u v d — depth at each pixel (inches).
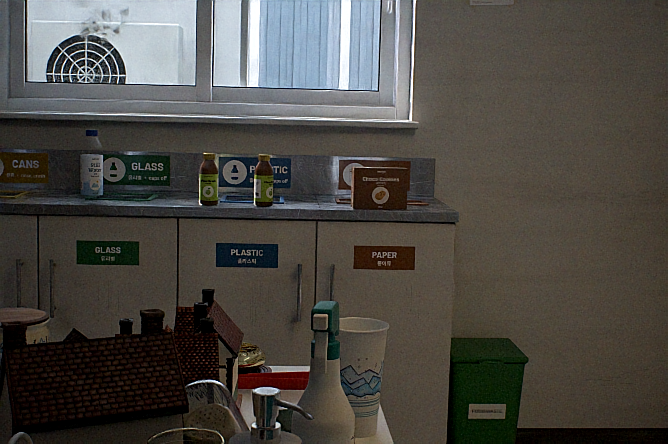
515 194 135.05
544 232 135.92
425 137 133.40
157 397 42.55
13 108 132.36
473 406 126.65
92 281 114.34
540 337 137.65
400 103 135.41
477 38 132.25
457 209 134.82
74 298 114.44
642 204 136.29
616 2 132.79
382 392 117.97
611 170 135.47
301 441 43.12
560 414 139.16
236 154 131.52
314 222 115.08
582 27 132.92
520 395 127.33
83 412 40.88
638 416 139.90
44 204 112.54
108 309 114.83
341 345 54.97
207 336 52.38
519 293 136.72
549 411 139.00
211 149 131.87
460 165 134.13
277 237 115.03
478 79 132.90
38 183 130.40
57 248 113.65
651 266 137.42
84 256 113.92
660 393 139.70
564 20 132.66
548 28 132.66
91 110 133.02
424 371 117.98
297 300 114.40
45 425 40.13
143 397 42.28
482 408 126.77
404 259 116.21
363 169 115.75
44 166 130.16
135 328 115.28
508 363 135.15
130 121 129.00
